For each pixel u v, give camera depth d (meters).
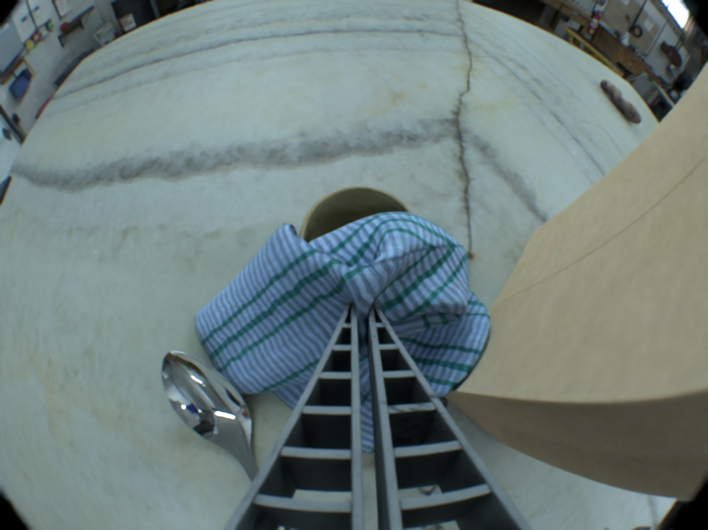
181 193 0.194
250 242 0.183
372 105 0.235
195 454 0.130
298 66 0.257
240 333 0.141
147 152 0.209
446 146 0.222
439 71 0.269
